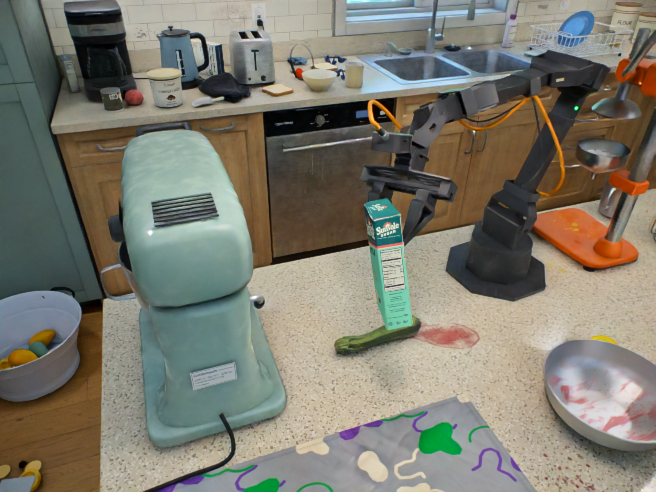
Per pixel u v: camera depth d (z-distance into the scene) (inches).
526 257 40.20
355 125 87.99
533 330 37.08
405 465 27.97
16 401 74.96
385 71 95.18
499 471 27.73
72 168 75.53
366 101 86.40
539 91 33.07
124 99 80.53
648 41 35.09
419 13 110.18
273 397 30.19
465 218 109.20
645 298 40.24
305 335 36.46
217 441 29.20
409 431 29.78
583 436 29.69
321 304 39.32
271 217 92.43
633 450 27.25
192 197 23.45
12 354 77.15
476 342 35.96
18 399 74.73
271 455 28.41
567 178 113.43
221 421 28.91
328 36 102.31
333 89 85.89
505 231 40.06
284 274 42.51
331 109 84.80
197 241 21.60
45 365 72.19
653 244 46.72
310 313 38.44
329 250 104.80
